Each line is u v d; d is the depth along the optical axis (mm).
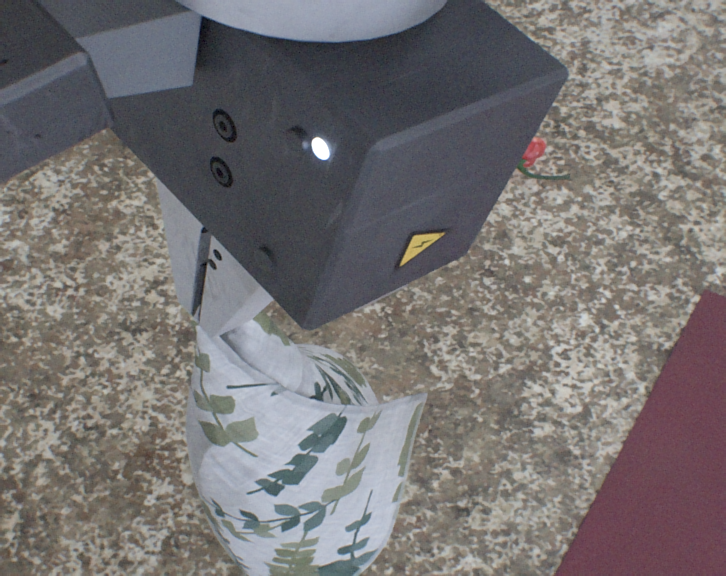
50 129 177
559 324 790
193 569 711
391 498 522
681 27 924
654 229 826
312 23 185
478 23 204
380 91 186
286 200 209
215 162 224
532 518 720
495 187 228
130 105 243
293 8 182
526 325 790
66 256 834
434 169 199
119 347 793
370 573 706
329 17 185
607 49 915
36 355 793
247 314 317
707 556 701
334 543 506
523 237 827
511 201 844
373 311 800
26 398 776
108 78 187
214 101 211
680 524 712
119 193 861
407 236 220
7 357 793
